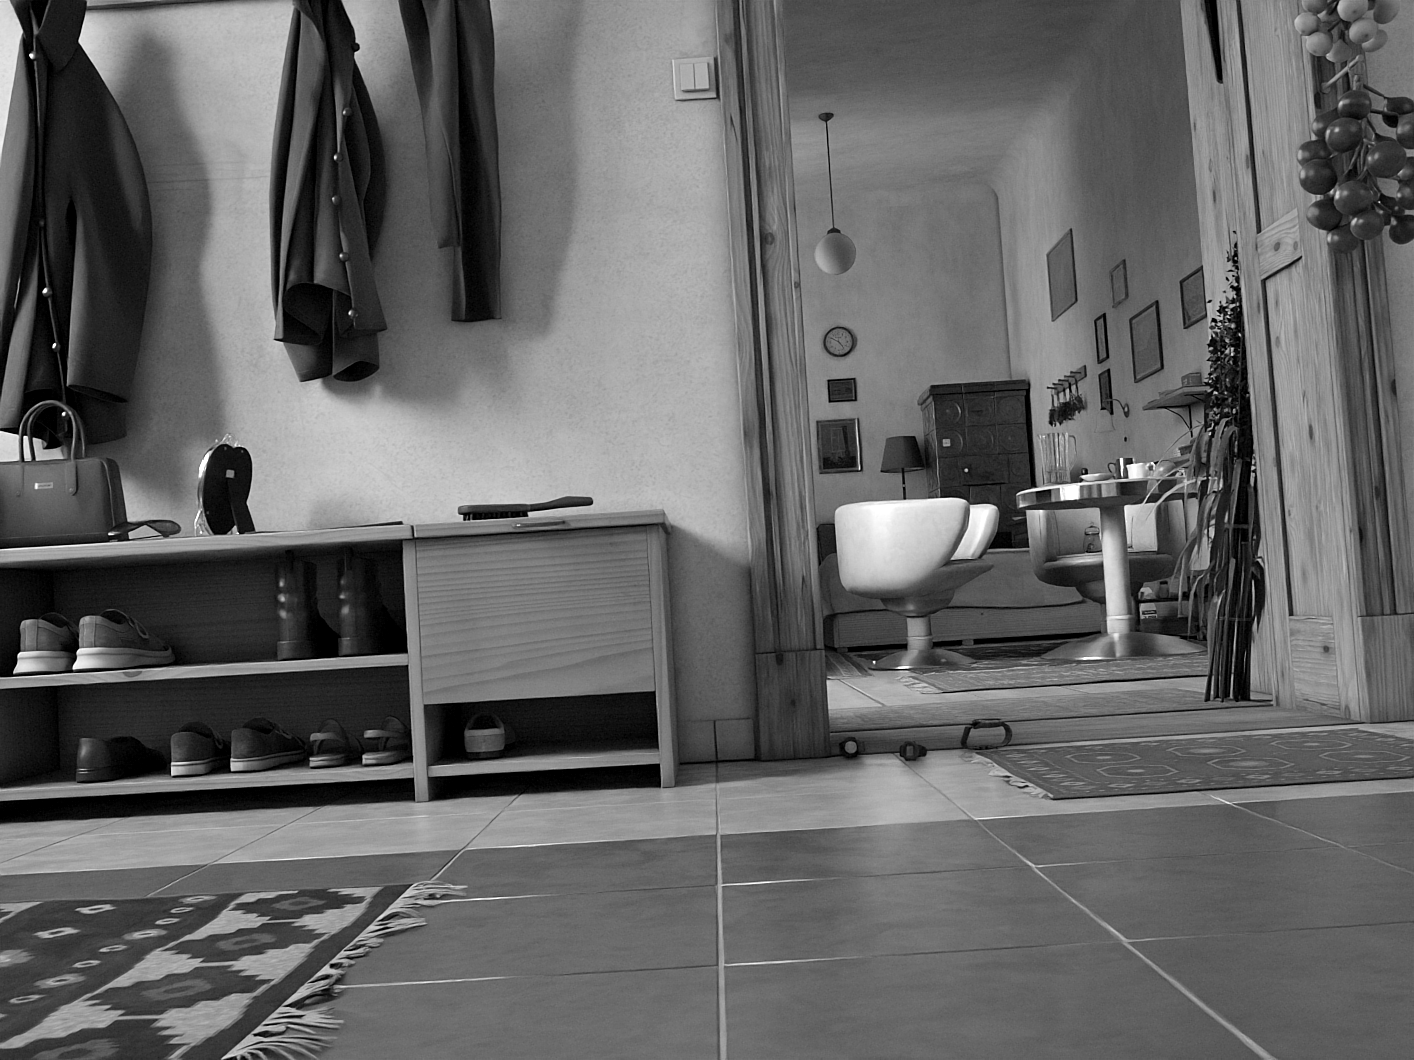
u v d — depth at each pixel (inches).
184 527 104.86
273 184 99.90
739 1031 37.49
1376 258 103.93
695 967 44.69
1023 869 56.89
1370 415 103.46
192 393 105.40
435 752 93.45
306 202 99.68
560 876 61.56
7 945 52.68
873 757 100.47
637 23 106.61
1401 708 101.98
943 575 213.34
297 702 103.61
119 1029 39.95
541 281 105.61
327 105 100.54
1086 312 376.22
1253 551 126.56
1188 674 162.79
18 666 92.57
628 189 105.92
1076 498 209.21
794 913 51.41
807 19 329.38
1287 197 111.32
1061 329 403.22
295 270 98.17
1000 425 445.71
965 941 45.69
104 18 107.03
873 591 217.23
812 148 423.87
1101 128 351.98
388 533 90.67
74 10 102.10
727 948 46.73
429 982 44.74
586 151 106.11
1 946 52.56
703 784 90.96
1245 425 122.84
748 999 40.51
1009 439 445.32
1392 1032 33.97
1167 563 238.88
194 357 105.54
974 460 444.76
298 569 92.85
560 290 105.56
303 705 103.59
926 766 93.30
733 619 104.11
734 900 54.33
